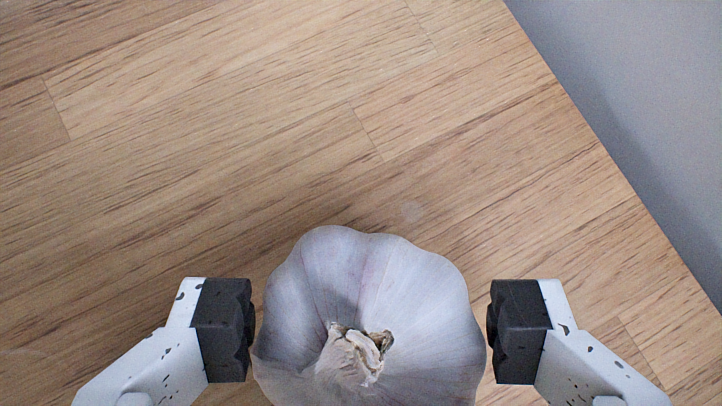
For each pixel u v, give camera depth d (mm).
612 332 309
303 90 333
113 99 322
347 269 138
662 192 352
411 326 131
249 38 340
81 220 301
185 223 305
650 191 361
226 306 130
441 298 136
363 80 339
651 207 367
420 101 338
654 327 312
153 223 304
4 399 274
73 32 331
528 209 325
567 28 361
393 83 340
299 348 132
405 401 131
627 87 339
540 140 338
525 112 342
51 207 302
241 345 135
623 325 311
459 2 360
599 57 348
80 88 322
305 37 343
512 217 323
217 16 342
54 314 287
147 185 309
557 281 136
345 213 315
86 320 287
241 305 136
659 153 340
